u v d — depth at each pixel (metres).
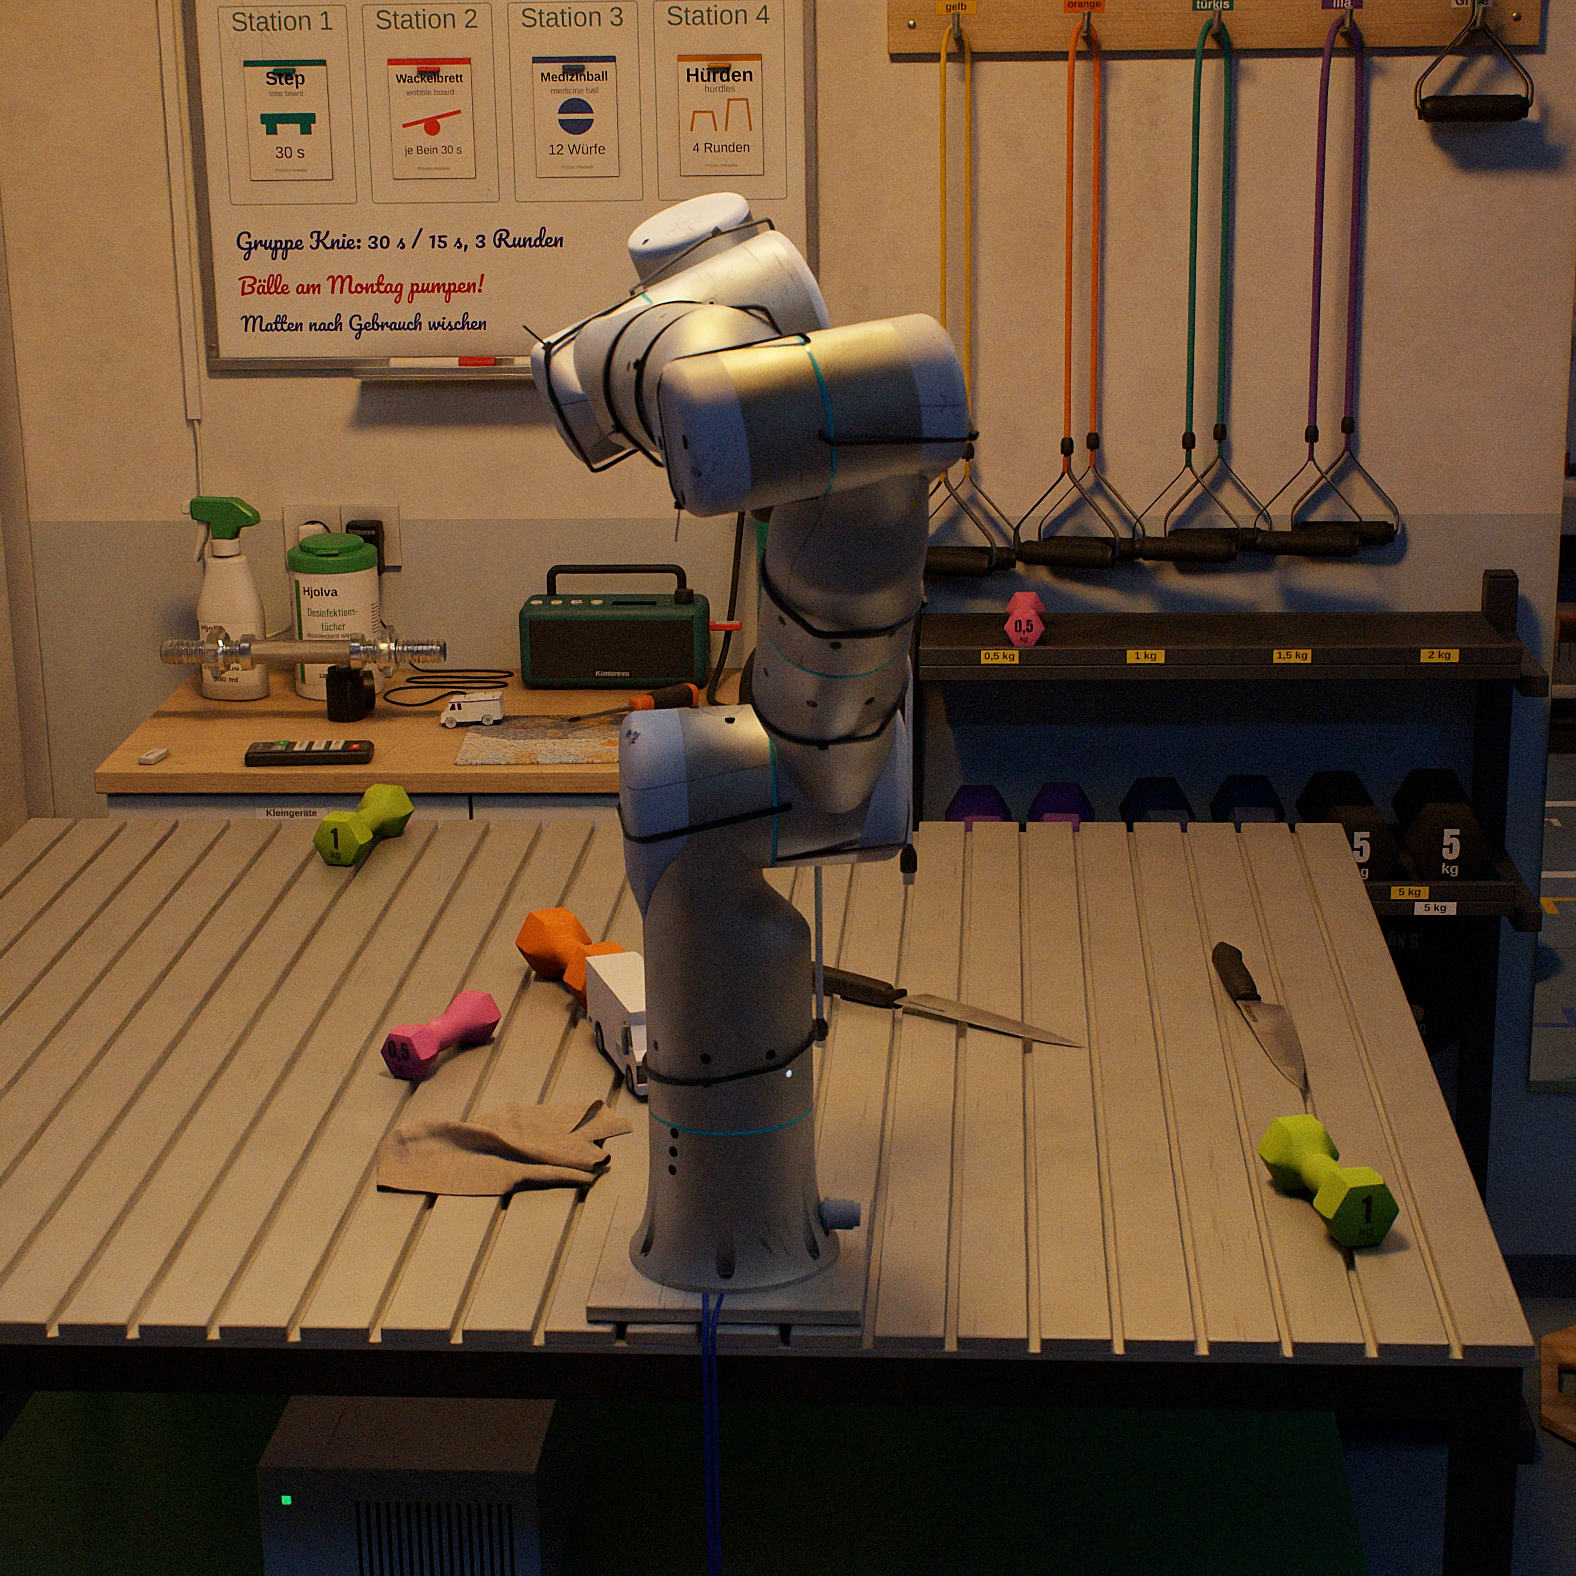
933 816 4.081
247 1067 2.744
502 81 3.824
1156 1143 2.544
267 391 3.963
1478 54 3.767
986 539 3.971
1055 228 3.853
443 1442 3.017
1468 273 3.843
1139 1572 3.100
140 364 3.961
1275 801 3.881
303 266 3.903
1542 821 4.041
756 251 2.239
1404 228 3.831
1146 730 4.033
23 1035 2.832
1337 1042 2.763
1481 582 3.954
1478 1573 2.247
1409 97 3.785
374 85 3.833
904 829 2.197
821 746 2.087
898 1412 3.437
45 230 3.918
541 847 3.379
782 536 1.961
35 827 3.483
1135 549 3.888
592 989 2.768
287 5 3.811
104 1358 2.268
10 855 3.380
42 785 4.122
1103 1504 3.233
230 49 3.830
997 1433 3.387
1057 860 3.304
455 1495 2.970
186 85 3.856
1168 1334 2.203
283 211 3.884
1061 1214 2.409
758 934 2.195
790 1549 3.153
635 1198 2.417
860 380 1.858
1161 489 3.940
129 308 3.941
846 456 1.867
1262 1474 3.289
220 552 3.854
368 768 3.580
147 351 3.956
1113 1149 2.533
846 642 1.995
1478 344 3.867
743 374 1.849
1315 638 3.774
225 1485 3.300
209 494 4.006
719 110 3.819
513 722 3.762
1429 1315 2.227
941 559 3.895
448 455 3.975
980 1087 2.671
